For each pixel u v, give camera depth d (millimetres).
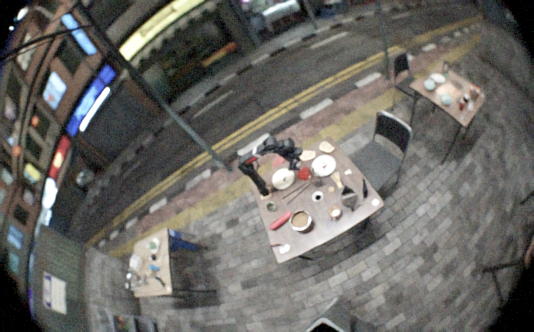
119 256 2895
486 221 719
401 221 1367
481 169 1003
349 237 1549
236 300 1583
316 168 1330
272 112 3280
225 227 2262
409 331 638
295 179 1367
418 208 1330
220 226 2305
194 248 2139
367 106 2386
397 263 1155
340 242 1563
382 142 1957
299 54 4412
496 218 620
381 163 1373
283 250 1068
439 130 1591
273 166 1927
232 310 1511
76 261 1348
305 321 1188
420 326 605
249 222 2162
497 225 574
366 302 1074
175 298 1825
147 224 3051
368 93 2520
